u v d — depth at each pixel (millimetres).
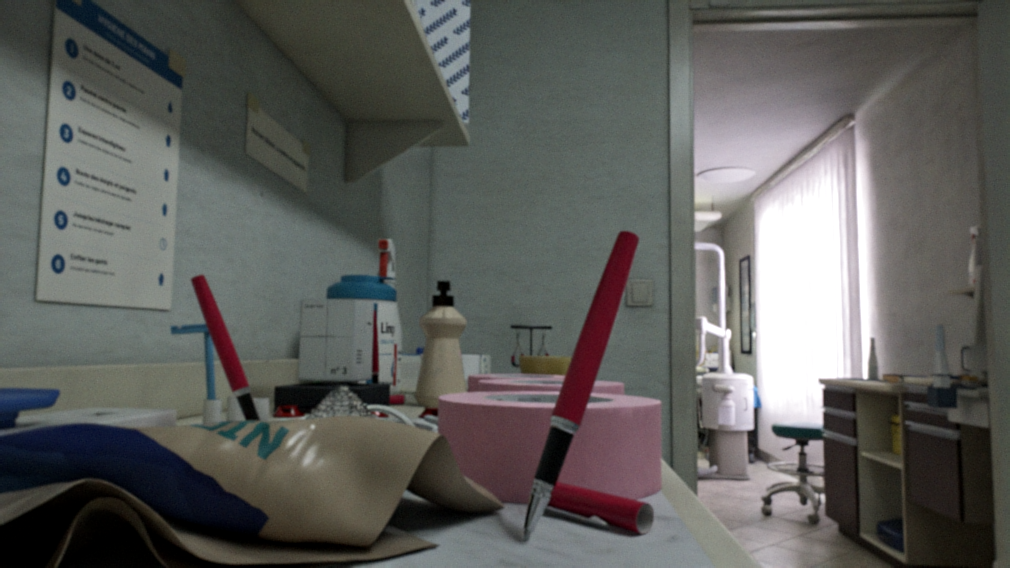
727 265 7712
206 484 245
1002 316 1957
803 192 5052
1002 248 1959
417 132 1324
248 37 920
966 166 3159
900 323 3764
